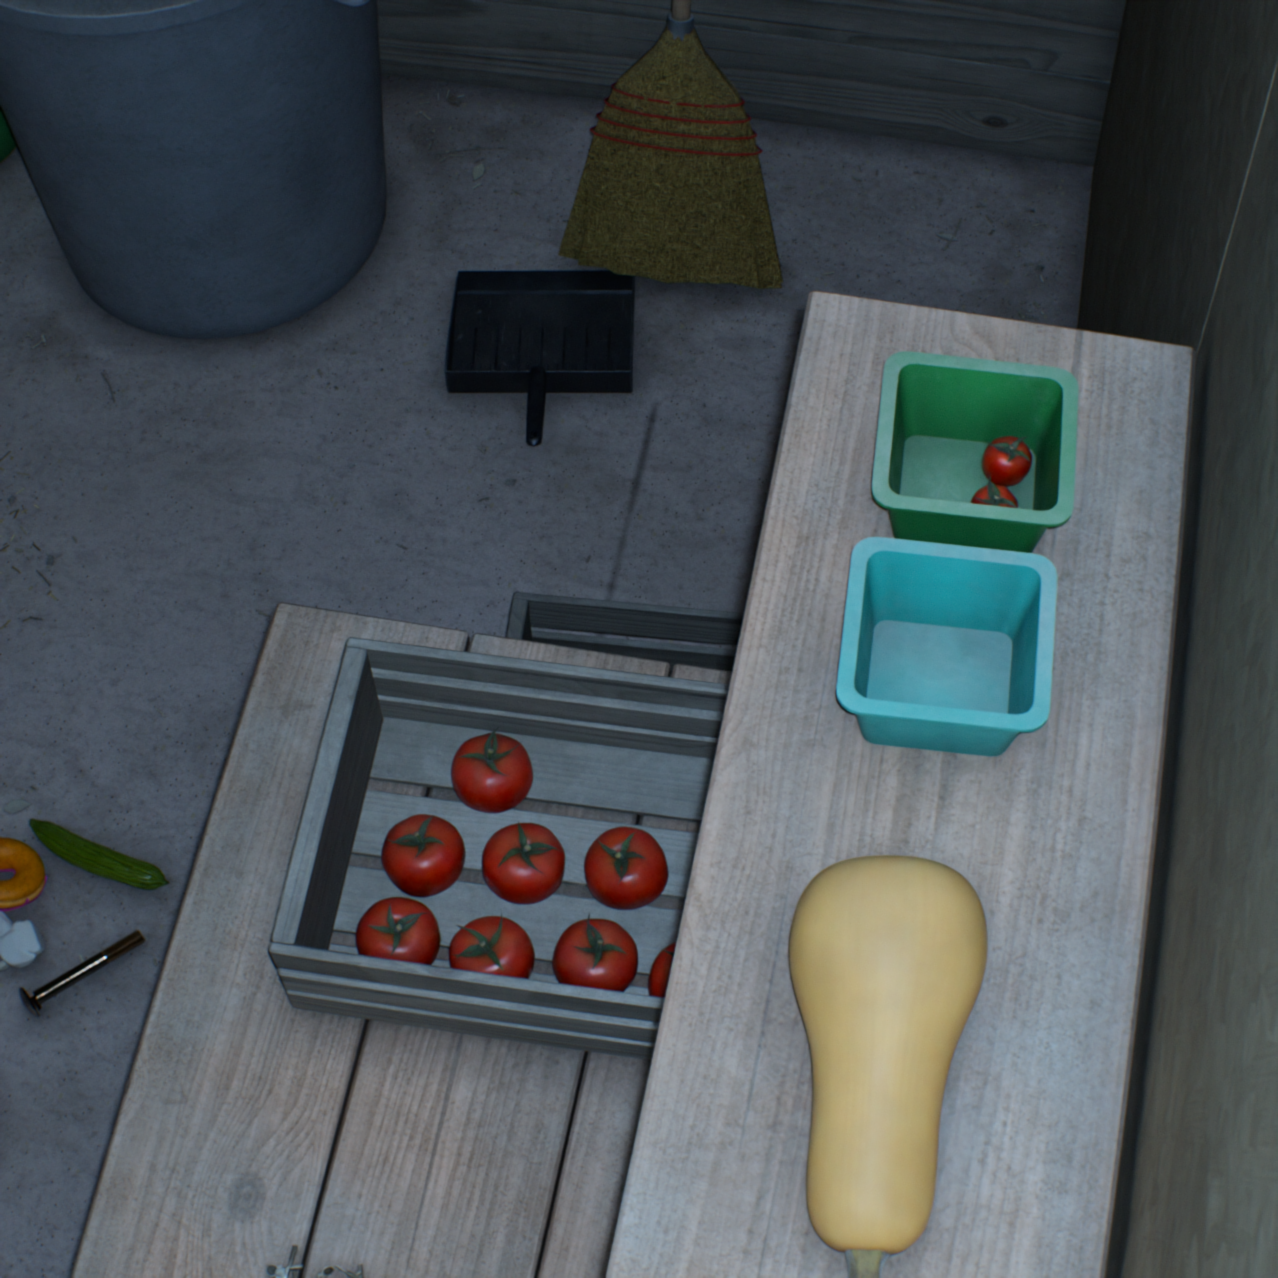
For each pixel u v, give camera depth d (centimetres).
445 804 190.5
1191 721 130.1
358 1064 179.9
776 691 136.4
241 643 290.9
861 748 134.3
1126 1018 125.1
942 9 308.5
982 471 144.0
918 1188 115.1
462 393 310.8
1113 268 256.0
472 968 177.9
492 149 334.1
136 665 289.5
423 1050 180.3
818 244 323.5
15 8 255.4
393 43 334.8
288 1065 179.6
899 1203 114.4
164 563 297.4
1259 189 133.2
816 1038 119.1
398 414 309.1
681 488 302.0
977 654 137.1
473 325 316.3
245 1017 181.8
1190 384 147.8
